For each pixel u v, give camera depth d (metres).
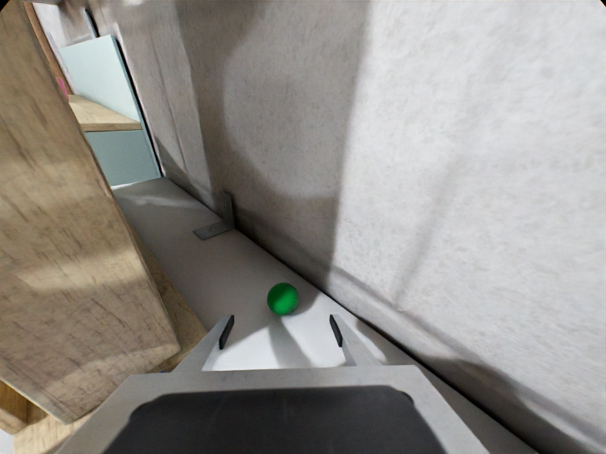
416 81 0.118
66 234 0.093
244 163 0.262
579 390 0.120
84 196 0.092
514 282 0.120
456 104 0.110
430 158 0.126
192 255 0.278
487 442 0.143
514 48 0.092
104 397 0.136
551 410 0.132
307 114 0.174
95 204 0.095
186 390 0.066
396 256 0.165
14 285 0.089
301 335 0.196
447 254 0.139
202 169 0.353
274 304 0.195
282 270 0.263
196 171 0.374
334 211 0.192
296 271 0.269
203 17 0.218
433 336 0.168
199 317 0.205
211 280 0.244
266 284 0.244
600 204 0.092
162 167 0.505
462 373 0.163
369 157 0.151
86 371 0.122
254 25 0.178
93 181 0.091
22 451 0.120
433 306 0.159
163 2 0.256
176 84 0.308
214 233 0.317
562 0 0.081
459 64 0.104
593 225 0.095
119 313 0.121
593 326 0.107
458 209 0.126
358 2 0.124
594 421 0.120
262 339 0.191
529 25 0.088
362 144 0.151
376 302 0.196
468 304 0.141
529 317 0.122
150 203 0.388
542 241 0.107
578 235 0.099
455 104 0.110
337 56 0.142
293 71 0.168
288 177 0.217
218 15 0.203
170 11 0.253
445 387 0.167
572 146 0.091
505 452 0.140
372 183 0.157
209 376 0.072
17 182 0.079
